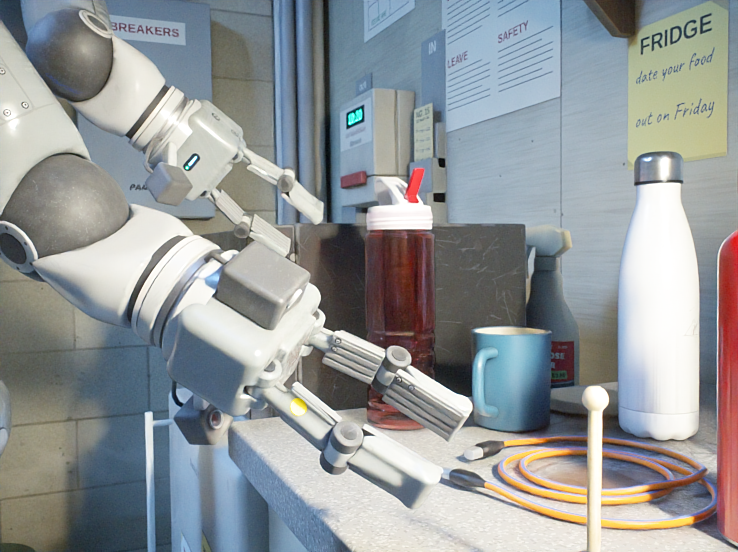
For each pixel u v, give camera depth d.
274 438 0.693
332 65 2.196
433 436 0.692
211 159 0.622
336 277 0.866
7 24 0.773
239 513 0.788
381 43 1.863
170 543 2.209
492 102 1.393
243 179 2.259
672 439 0.672
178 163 0.623
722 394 0.437
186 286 0.362
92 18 0.586
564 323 0.998
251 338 0.349
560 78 1.206
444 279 0.923
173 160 0.584
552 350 1.001
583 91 1.156
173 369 0.369
